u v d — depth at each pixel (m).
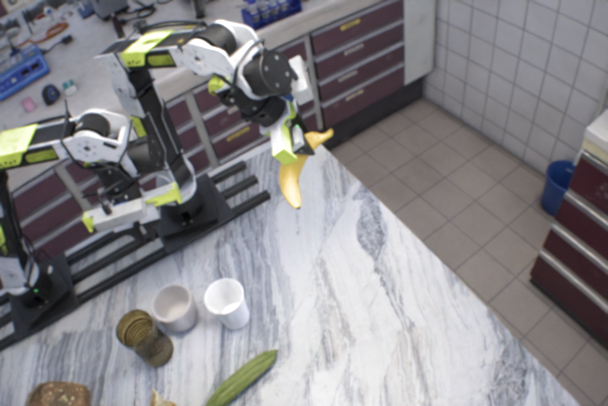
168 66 0.655
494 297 1.774
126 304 0.974
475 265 1.885
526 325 1.667
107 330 0.935
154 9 1.999
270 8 1.635
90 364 0.884
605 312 1.383
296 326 0.887
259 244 1.033
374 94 2.281
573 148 1.887
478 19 1.973
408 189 2.219
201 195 1.085
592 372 1.485
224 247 1.042
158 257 1.032
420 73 2.401
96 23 2.036
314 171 1.160
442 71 2.408
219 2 1.912
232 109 1.826
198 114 1.771
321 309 0.904
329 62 1.975
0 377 0.880
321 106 2.127
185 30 0.665
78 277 1.019
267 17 1.665
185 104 1.681
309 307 0.911
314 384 0.803
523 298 1.745
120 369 0.870
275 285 0.956
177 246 1.029
